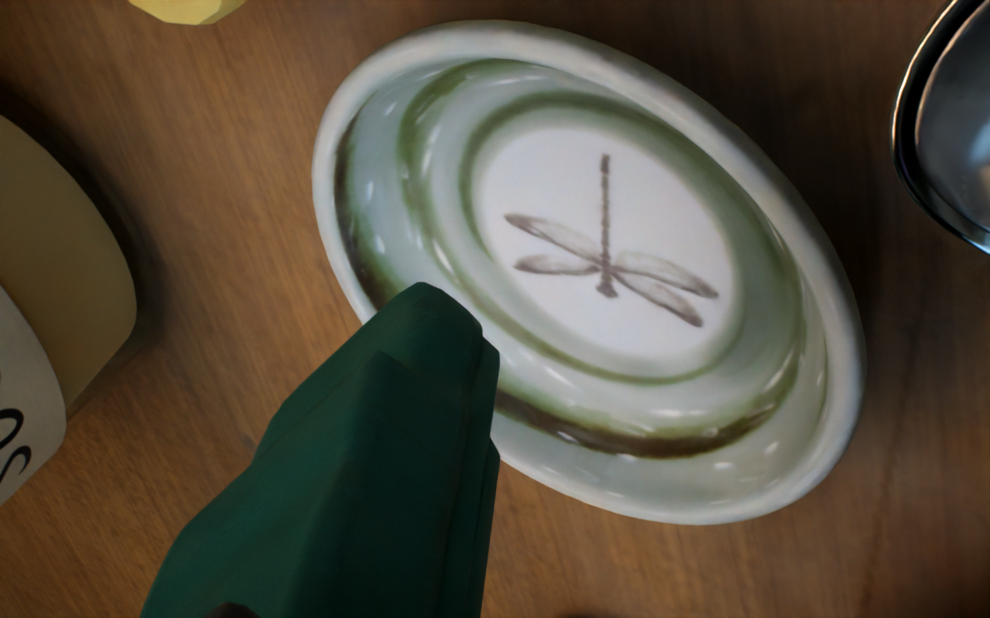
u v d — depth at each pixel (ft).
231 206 1.025
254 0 0.878
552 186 0.800
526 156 0.795
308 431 0.428
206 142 0.993
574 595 1.108
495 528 1.107
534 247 0.839
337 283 1.016
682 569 1.014
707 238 0.764
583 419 0.886
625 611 1.085
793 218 0.661
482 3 0.785
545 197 0.808
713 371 0.822
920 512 0.854
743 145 0.656
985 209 0.288
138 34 0.958
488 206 0.836
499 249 0.855
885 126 0.700
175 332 1.175
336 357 0.524
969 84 0.271
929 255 0.734
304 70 0.894
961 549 0.855
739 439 0.821
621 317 0.837
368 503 0.374
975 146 0.280
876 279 0.762
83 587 1.634
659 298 0.811
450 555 0.391
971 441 0.798
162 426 1.289
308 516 0.365
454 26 0.702
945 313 0.752
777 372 0.787
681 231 0.771
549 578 1.112
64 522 1.544
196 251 1.084
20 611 1.796
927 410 0.801
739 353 0.801
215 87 0.950
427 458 0.411
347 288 0.871
